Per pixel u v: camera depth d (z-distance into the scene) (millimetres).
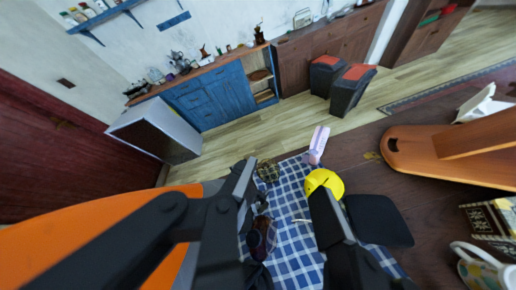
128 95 1530
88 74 1305
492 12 1940
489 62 1397
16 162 847
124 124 1151
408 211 338
